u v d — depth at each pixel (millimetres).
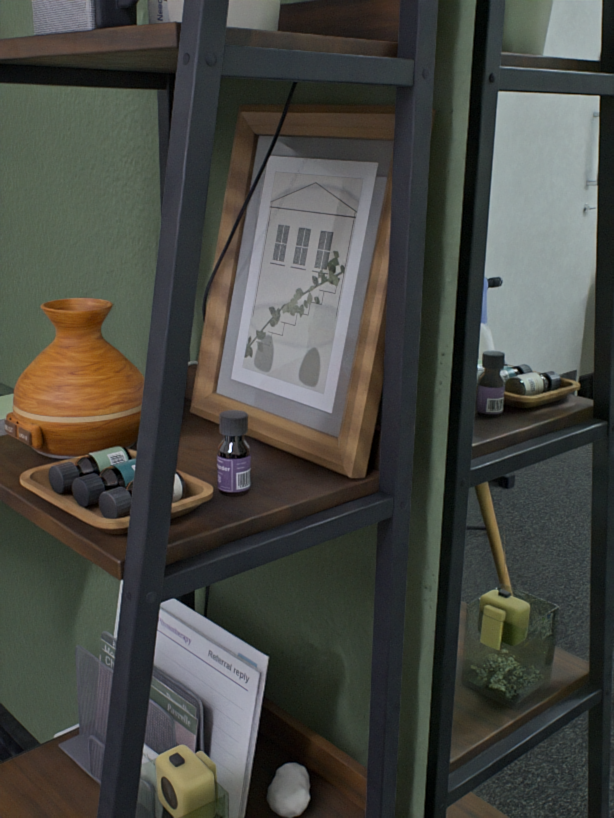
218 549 664
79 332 783
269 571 1000
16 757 945
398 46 674
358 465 760
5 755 1630
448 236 738
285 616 993
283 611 994
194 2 545
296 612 977
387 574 785
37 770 927
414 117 676
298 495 729
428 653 842
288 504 712
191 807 747
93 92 1084
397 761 901
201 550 662
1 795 893
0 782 910
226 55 561
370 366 744
